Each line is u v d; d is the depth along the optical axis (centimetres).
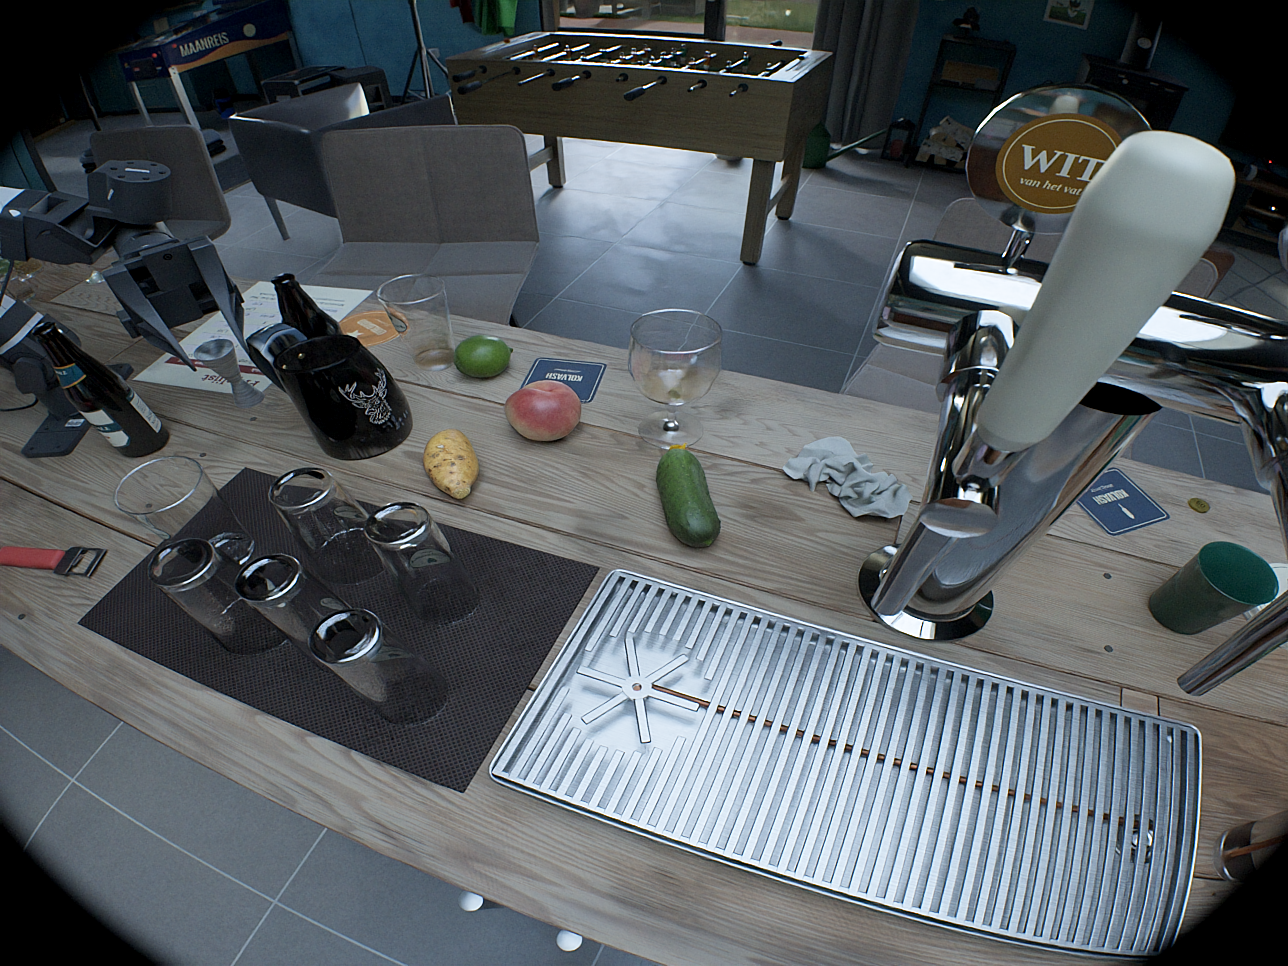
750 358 235.1
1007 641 55.6
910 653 51.7
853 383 114.7
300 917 109.8
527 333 88.9
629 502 67.0
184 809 123.2
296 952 104.9
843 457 67.0
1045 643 55.4
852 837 41.5
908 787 46.3
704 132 236.4
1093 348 16.5
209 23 388.0
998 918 37.3
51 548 61.8
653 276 277.2
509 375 82.2
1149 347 29.5
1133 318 15.5
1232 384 28.9
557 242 300.1
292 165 246.2
